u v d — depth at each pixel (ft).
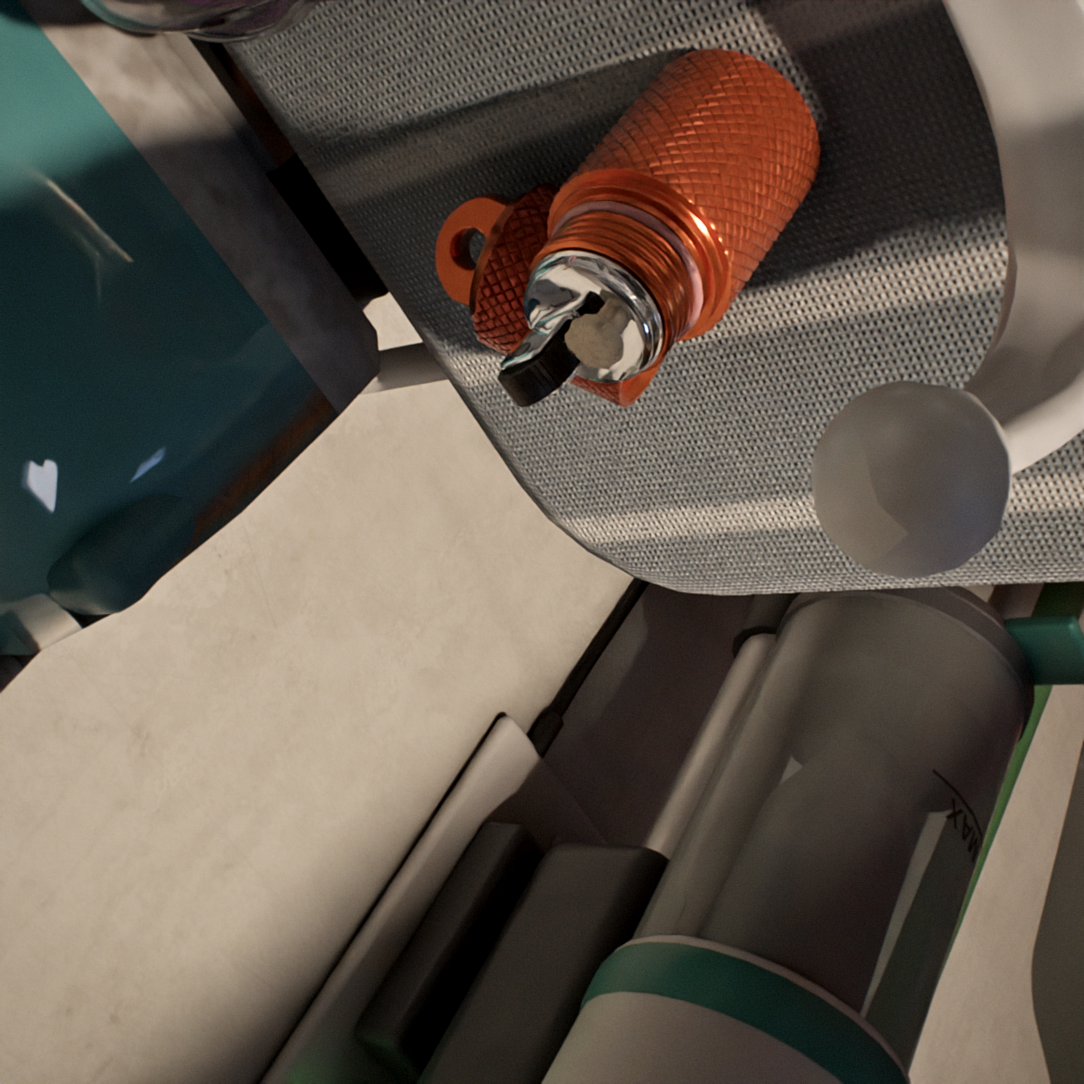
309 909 1.468
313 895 1.472
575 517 0.778
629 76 0.561
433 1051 1.457
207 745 1.391
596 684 1.809
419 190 0.661
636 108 0.514
